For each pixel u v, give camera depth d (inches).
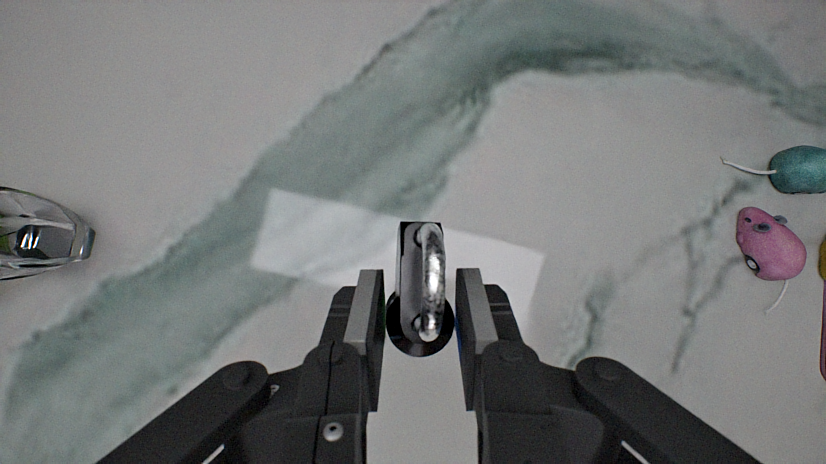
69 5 17.02
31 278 16.29
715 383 15.26
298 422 2.87
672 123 15.95
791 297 15.38
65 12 17.00
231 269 16.07
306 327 15.84
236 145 16.40
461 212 15.96
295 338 15.83
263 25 16.69
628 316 15.52
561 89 16.16
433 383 15.56
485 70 16.30
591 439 3.46
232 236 16.16
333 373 3.56
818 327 15.28
